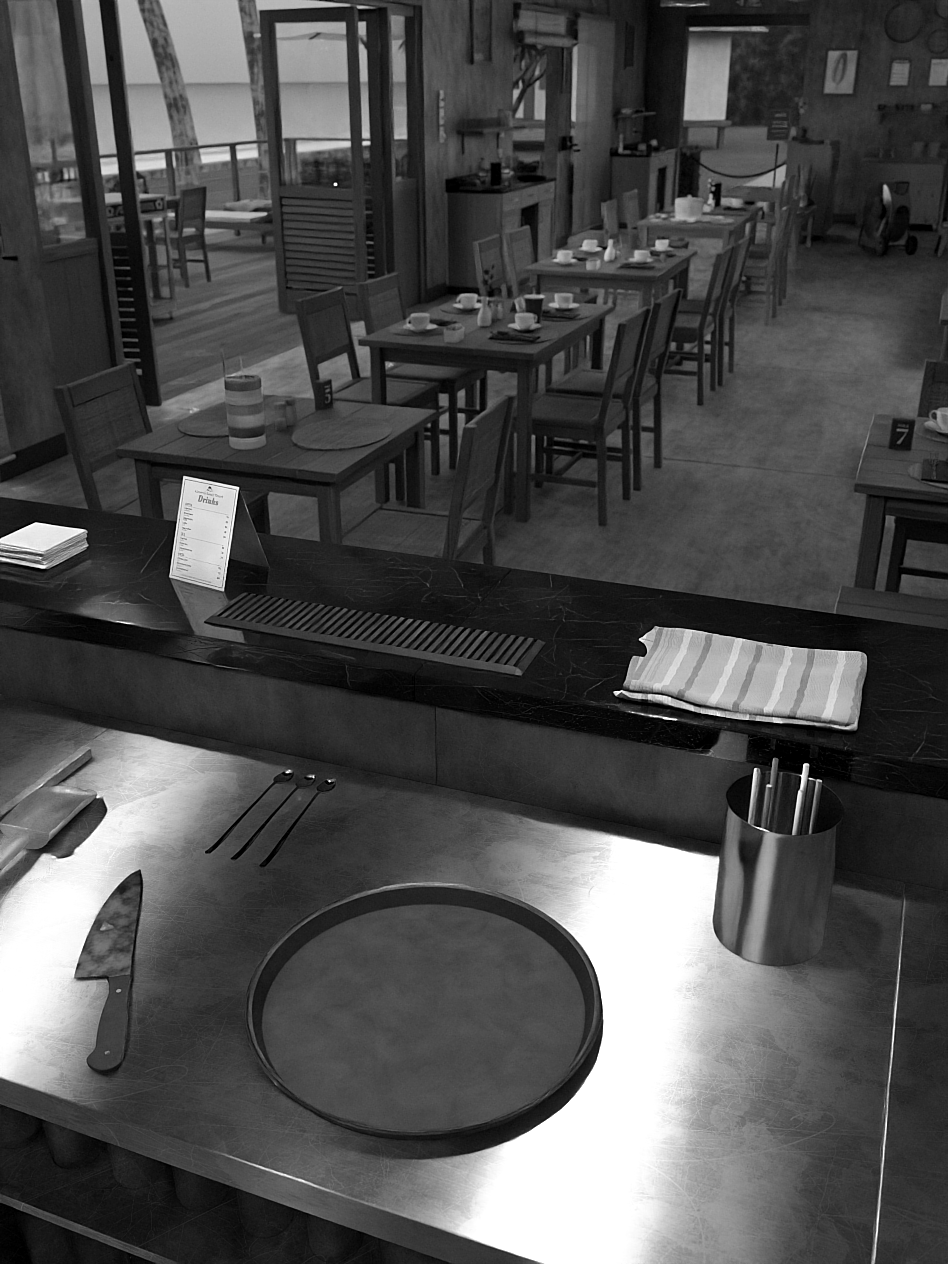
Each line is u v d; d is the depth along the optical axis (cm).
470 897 134.6
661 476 574.0
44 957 127.9
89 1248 151.1
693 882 139.5
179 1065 113.8
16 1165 136.6
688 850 145.3
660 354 562.8
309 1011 119.8
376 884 139.4
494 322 538.4
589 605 163.5
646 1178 101.8
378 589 168.9
